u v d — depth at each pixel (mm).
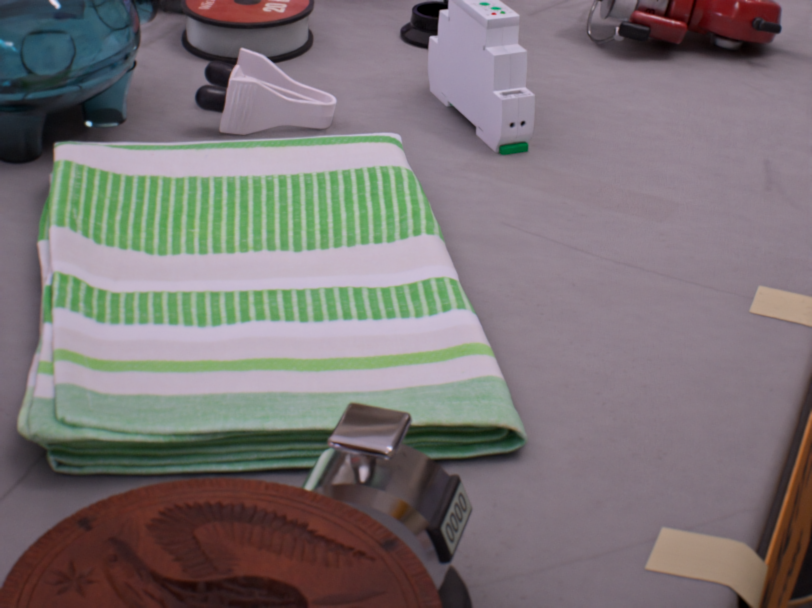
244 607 349
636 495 530
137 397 549
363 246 667
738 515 521
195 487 383
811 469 674
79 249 636
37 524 493
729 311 651
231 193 697
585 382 597
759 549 530
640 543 505
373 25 941
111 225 662
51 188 670
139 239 659
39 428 509
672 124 828
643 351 619
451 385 570
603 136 810
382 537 370
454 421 539
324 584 352
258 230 672
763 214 736
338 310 617
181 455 529
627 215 729
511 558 496
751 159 792
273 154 720
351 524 374
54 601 337
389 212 688
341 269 649
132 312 604
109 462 520
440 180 754
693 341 628
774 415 579
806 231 721
